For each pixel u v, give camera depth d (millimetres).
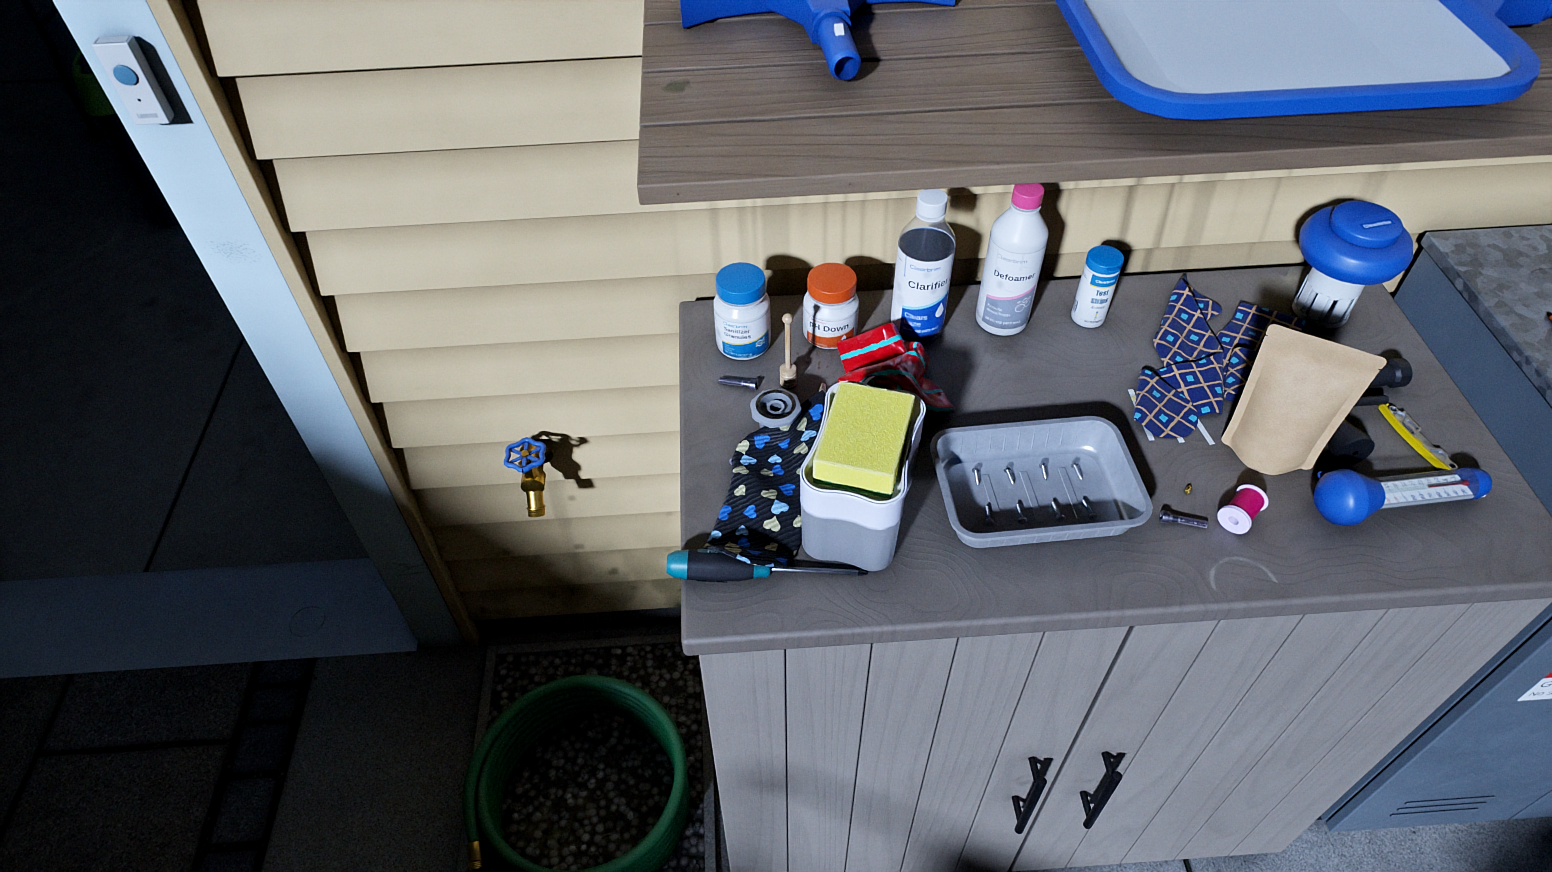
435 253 1256
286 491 2207
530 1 1026
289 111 1099
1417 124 800
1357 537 1030
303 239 1233
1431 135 789
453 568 1781
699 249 1274
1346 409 1013
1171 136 796
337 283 1275
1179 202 1273
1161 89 771
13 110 3310
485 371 1415
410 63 1058
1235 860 1646
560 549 1743
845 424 964
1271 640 1060
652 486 1640
